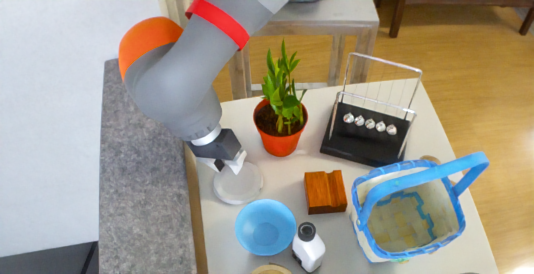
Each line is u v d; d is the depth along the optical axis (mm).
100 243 760
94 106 1096
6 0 740
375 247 652
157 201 784
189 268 727
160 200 785
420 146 860
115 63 946
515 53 1923
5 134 1120
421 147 859
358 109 883
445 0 1803
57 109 1077
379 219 793
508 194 1596
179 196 785
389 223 791
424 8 2086
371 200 584
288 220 793
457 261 753
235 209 832
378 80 1879
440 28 2013
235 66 1160
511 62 1896
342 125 869
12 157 1220
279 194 838
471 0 1803
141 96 597
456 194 686
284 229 796
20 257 2151
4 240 1700
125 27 882
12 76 936
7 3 748
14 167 1267
